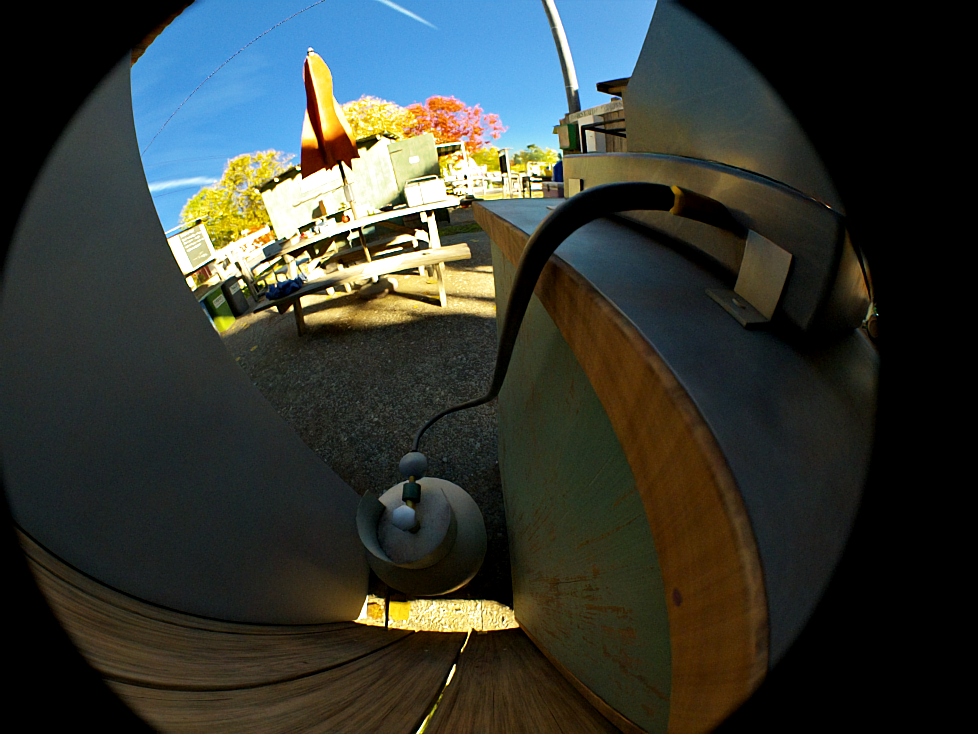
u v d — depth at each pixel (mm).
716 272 87
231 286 3050
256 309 1712
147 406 182
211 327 307
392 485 938
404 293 2227
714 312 61
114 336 132
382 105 12814
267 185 3726
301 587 381
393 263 1593
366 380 1432
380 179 3980
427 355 1489
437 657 258
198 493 239
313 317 2313
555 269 113
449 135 16897
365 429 1171
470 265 2476
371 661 216
